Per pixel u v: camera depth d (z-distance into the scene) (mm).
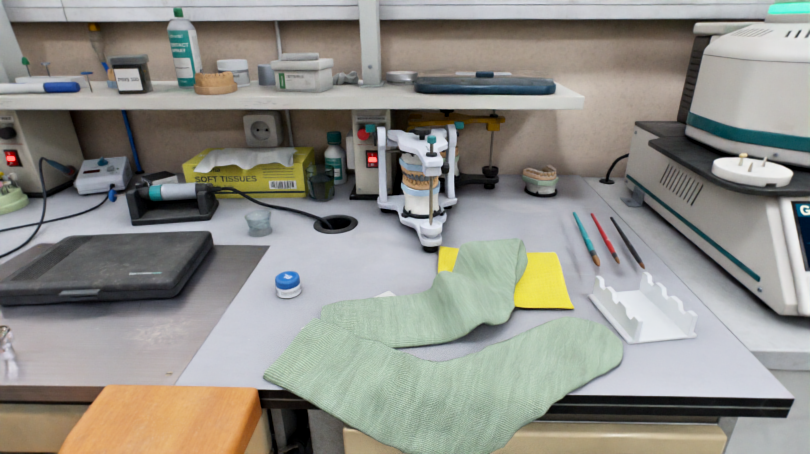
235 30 896
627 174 887
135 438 365
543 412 397
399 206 760
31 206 830
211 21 891
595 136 958
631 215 792
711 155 638
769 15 620
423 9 816
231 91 758
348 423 398
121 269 561
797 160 564
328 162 911
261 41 903
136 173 1001
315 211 803
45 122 880
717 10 803
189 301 545
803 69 537
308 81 751
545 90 709
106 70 908
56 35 909
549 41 887
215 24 893
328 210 806
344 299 550
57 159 909
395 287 574
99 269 562
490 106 718
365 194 860
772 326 504
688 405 409
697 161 611
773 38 563
